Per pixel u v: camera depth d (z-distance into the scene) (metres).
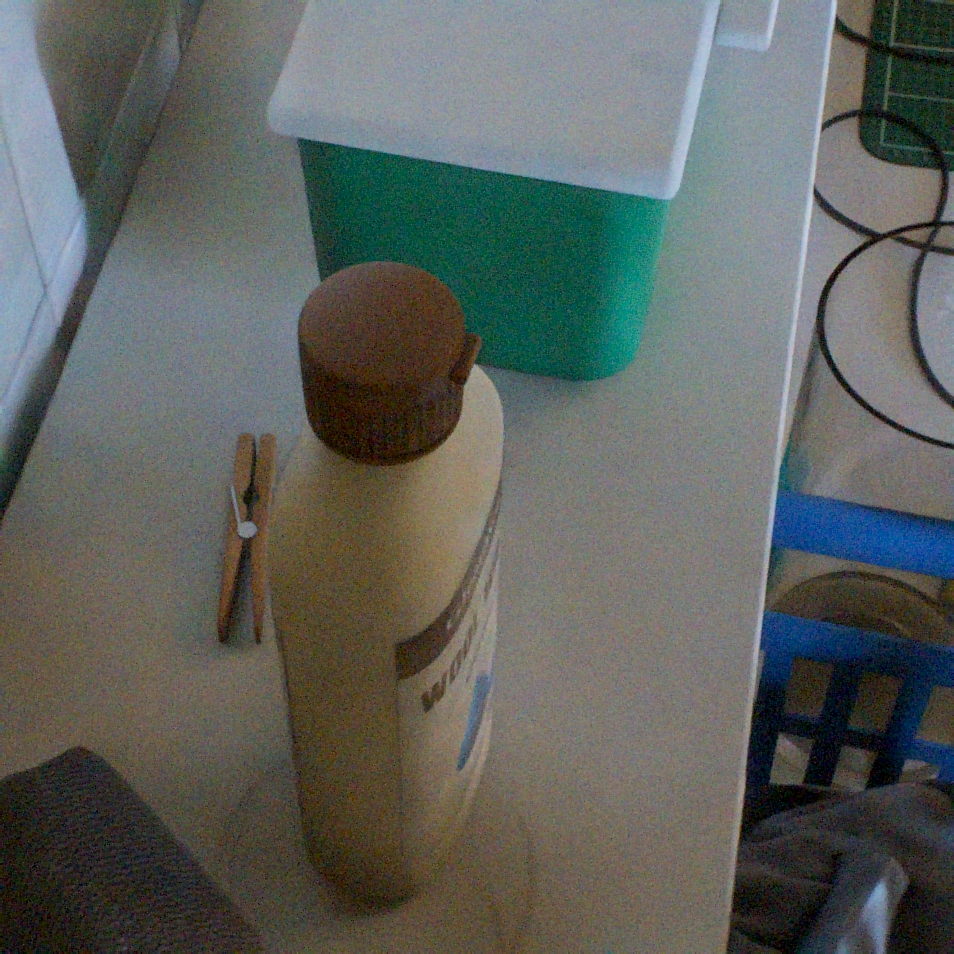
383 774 0.479
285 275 0.677
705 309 0.669
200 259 0.680
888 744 0.969
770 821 0.932
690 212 0.695
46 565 0.608
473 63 0.577
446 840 0.533
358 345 0.391
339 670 0.441
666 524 0.618
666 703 0.581
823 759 0.990
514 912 0.543
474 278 0.612
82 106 0.654
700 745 0.573
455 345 0.393
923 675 0.924
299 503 0.421
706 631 0.595
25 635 0.593
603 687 0.584
